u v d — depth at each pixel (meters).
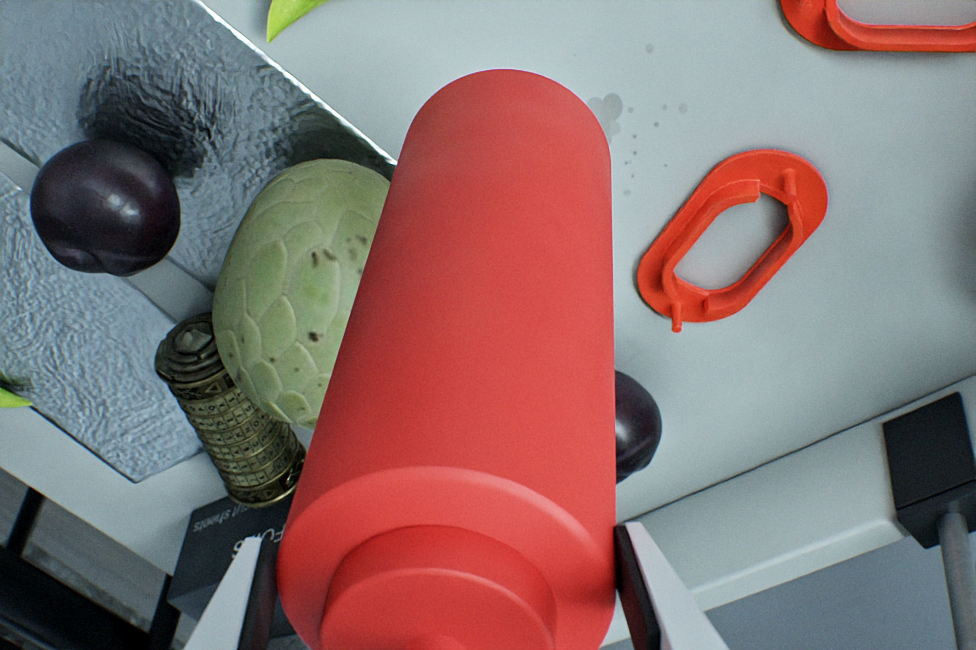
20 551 1.052
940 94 0.452
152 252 0.484
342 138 0.491
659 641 0.172
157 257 0.490
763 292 0.532
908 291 0.524
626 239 0.517
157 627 0.779
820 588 1.052
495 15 0.445
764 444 0.604
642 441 0.542
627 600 0.189
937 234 0.500
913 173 0.479
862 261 0.514
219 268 0.548
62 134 0.499
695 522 0.621
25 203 0.529
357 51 0.461
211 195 0.517
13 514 2.159
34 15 0.458
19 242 0.546
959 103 0.454
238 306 0.440
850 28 0.427
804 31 0.435
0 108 0.492
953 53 0.438
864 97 0.456
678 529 0.626
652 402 0.550
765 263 0.510
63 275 0.559
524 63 0.459
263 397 0.456
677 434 0.604
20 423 0.643
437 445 0.186
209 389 0.545
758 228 0.507
